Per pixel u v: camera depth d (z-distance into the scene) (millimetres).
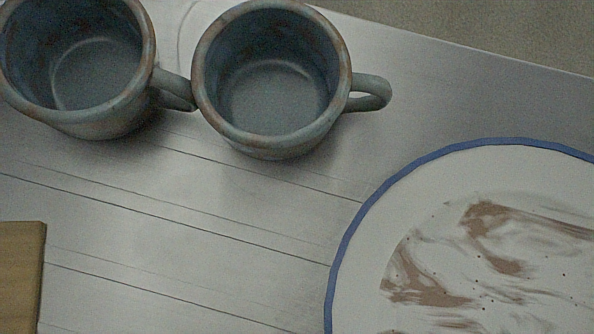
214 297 468
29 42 469
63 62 498
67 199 483
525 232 479
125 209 482
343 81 432
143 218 481
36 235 468
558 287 470
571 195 475
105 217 481
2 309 456
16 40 455
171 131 496
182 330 464
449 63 511
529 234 478
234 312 466
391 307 463
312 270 474
